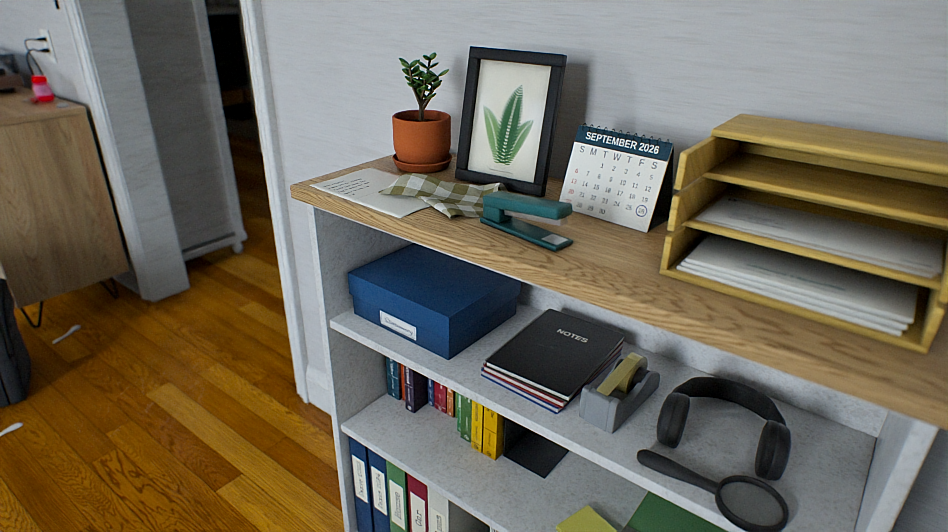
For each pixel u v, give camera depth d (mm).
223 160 2688
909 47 712
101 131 2179
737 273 686
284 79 1455
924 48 704
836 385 563
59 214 2181
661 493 783
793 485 784
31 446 1734
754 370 948
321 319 1133
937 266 618
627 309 675
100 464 1676
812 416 906
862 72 748
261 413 1876
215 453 1720
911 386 536
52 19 2145
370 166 1096
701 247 745
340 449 1271
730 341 613
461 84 1134
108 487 1603
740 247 747
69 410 1875
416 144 1037
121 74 2137
